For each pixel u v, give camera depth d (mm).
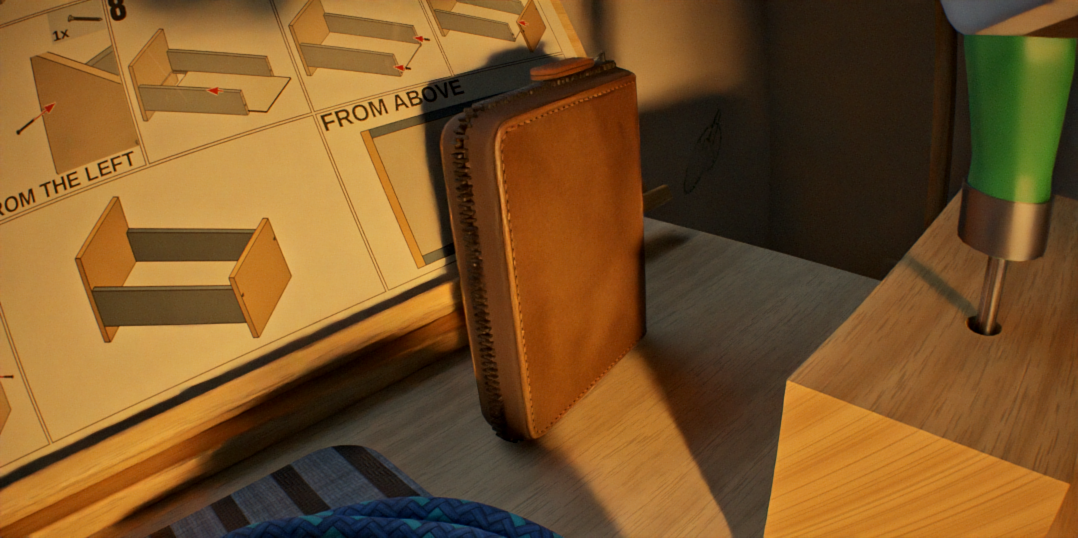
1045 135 120
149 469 221
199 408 230
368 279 297
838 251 1030
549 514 210
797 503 154
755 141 1025
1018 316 153
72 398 214
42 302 214
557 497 217
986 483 113
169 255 249
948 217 218
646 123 829
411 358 290
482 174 196
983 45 122
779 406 247
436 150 331
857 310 169
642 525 201
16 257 211
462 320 309
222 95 274
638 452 234
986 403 125
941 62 600
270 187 280
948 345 147
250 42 286
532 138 204
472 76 352
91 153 236
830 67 929
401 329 298
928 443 122
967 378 134
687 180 918
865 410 132
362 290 294
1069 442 107
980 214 136
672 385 268
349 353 271
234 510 216
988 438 115
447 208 327
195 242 256
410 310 289
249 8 288
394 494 222
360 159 307
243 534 181
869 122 914
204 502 222
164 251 248
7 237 210
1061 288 162
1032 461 106
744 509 201
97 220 234
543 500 217
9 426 196
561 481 224
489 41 364
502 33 370
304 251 283
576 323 243
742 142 998
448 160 202
